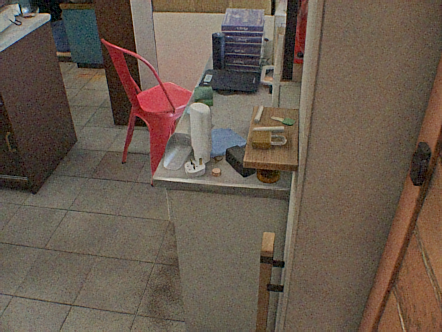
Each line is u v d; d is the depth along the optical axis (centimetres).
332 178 71.9
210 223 120.6
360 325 90.1
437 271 55.0
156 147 244.4
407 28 55.6
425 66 58.2
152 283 194.5
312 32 62.4
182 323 177.1
